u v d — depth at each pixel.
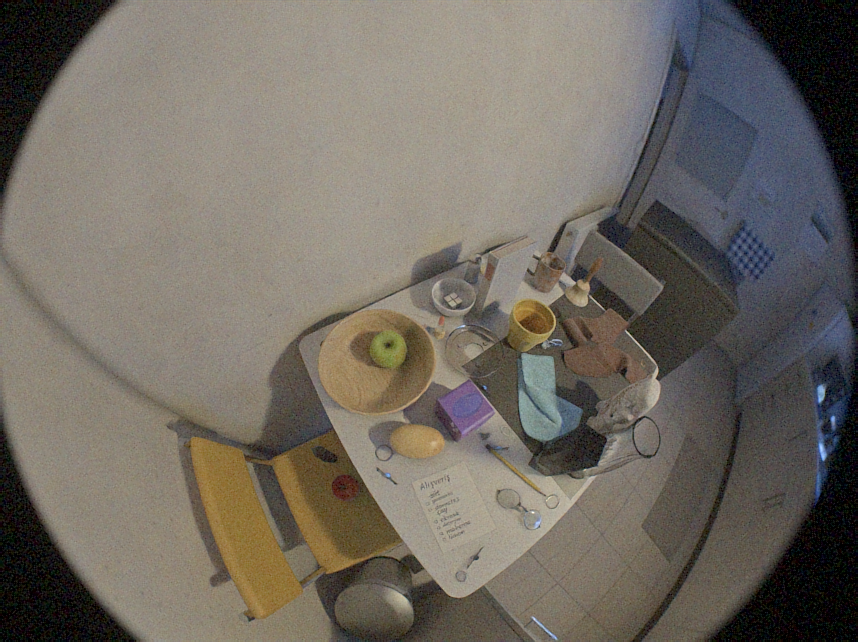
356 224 0.481
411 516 0.357
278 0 0.123
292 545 0.591
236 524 0.286
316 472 0.600
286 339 0.574
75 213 0.109
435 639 0.325
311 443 0.653
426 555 0.311
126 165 0.147
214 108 0.192
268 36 0.160
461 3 0.223
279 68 0.205
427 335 0.513
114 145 0.115
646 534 0.688
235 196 0.300
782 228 0.560
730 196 0.911
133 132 0.128
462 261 0.790
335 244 0.484
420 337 0.533
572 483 0.384
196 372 0.446
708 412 1.085
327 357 0.493
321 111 0.288
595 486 0.932
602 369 0.526
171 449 0.368
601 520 0.808
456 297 0.637
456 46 0.294
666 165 1.325
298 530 0.709
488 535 0.334
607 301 1.090
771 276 0.785
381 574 0.559
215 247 0.328
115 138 0.111
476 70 0.348
